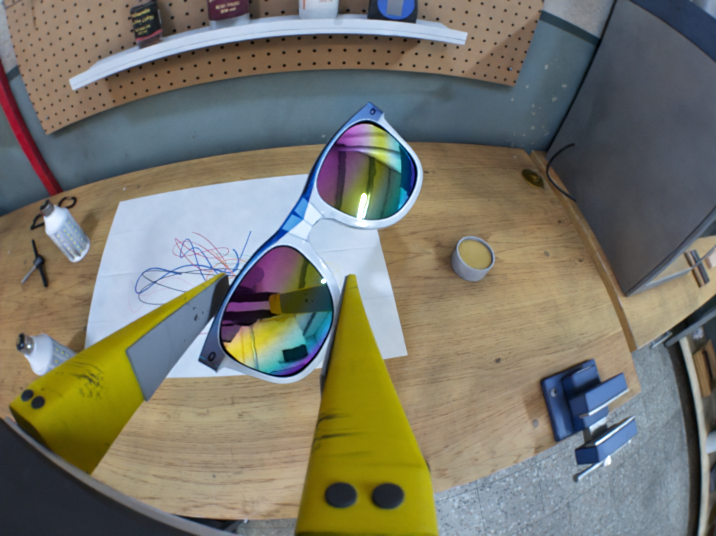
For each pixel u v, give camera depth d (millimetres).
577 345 428
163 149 557
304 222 124
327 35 421
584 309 465
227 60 421
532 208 581
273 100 532
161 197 520
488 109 614
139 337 78
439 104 595
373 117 144
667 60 247
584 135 537
